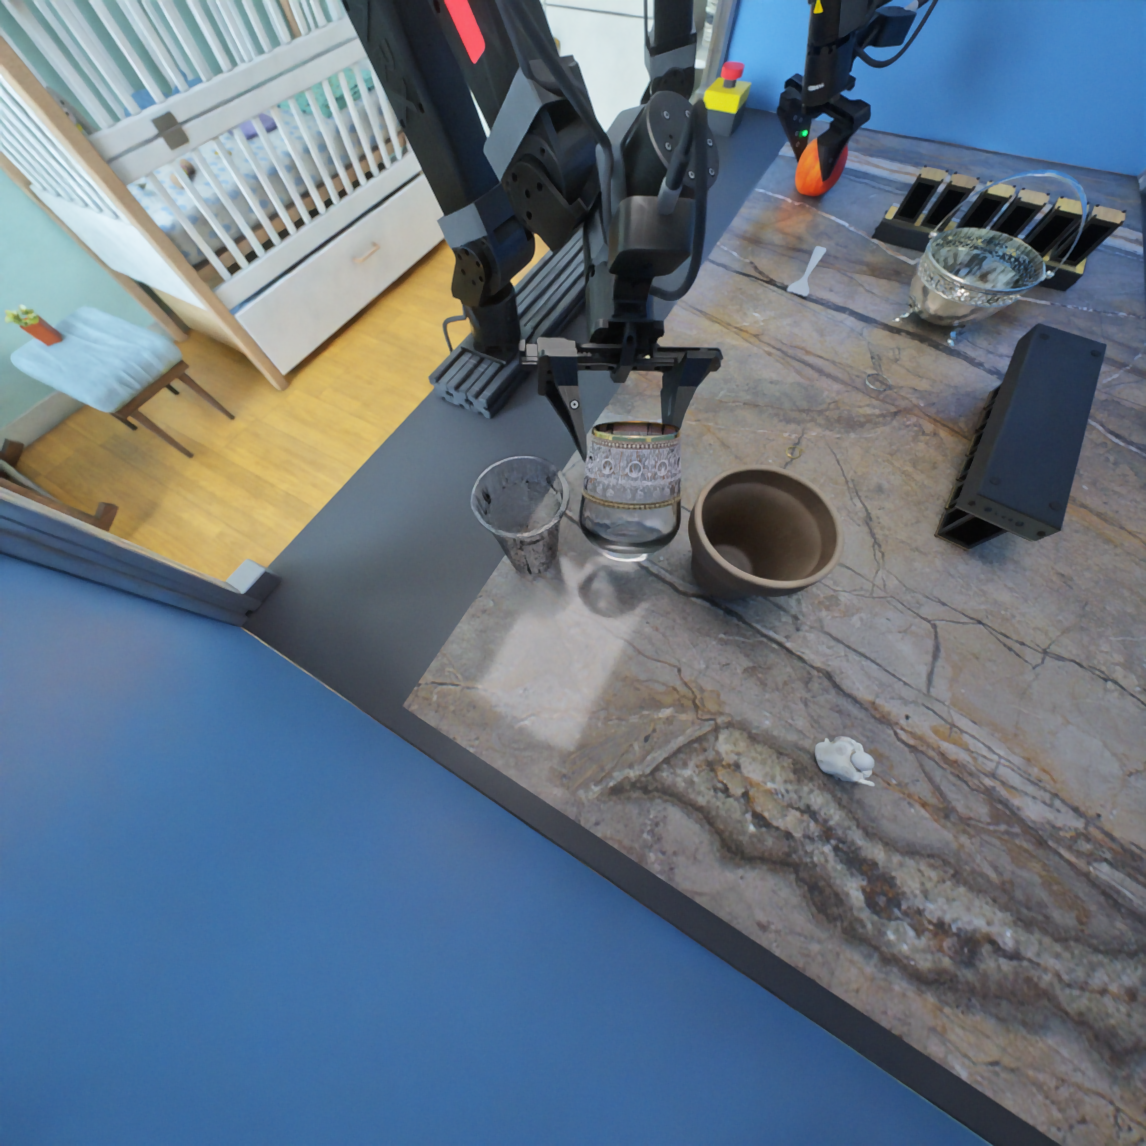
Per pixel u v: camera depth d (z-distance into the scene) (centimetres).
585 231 31.9
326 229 141.5
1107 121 63.4
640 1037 14.3
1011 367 40.8
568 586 38.8
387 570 40.4
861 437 45.2
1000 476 33.7
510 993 12.7
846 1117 17.2
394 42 27.5
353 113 133.4
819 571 28.2
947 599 37.0
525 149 27.8
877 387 48.2
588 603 38.0
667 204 21.7
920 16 64.0
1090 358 38.9
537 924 17.6
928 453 43.9
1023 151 69.5
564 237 30.5
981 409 46.3
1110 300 53.3
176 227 111.2
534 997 13.1
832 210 64.3
